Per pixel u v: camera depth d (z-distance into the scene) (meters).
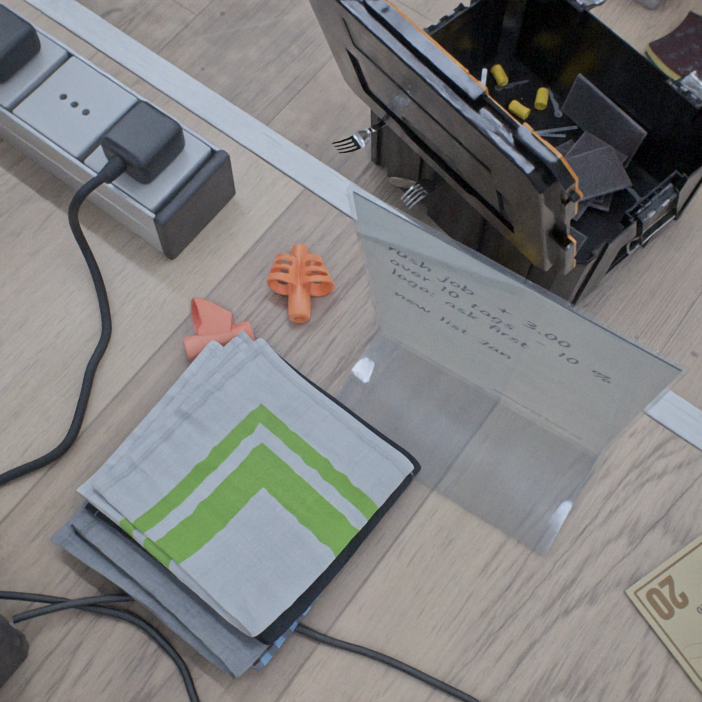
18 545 0.551
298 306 0.597
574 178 1.006
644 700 0.522
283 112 1.669
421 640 0.533
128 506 0.538
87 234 0.629
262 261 0.623
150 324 0.605
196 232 0.624
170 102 0.671
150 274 0.619
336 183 0.647
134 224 0.615
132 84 0.676
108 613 0.532
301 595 0.526
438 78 1.056
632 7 1.768
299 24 1.744
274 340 0.602
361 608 0.539
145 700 0.519
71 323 0.605
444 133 1.161
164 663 0.527
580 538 0.556
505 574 0.547
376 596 0.542
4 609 0.537
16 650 0.501
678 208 1.515
